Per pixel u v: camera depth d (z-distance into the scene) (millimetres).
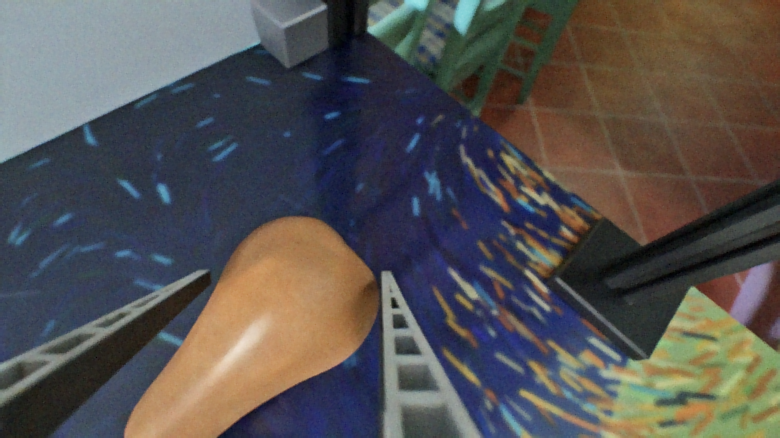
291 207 215
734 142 1575
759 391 193
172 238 198
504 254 215
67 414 83
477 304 199
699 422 183
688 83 1733
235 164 224
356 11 273
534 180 244
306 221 150
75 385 85
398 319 112
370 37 294
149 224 201
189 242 198
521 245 219
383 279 143
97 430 155
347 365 178
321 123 247
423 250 211
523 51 1713
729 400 190
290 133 240
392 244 211
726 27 2000
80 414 157
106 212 201
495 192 236
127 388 164
